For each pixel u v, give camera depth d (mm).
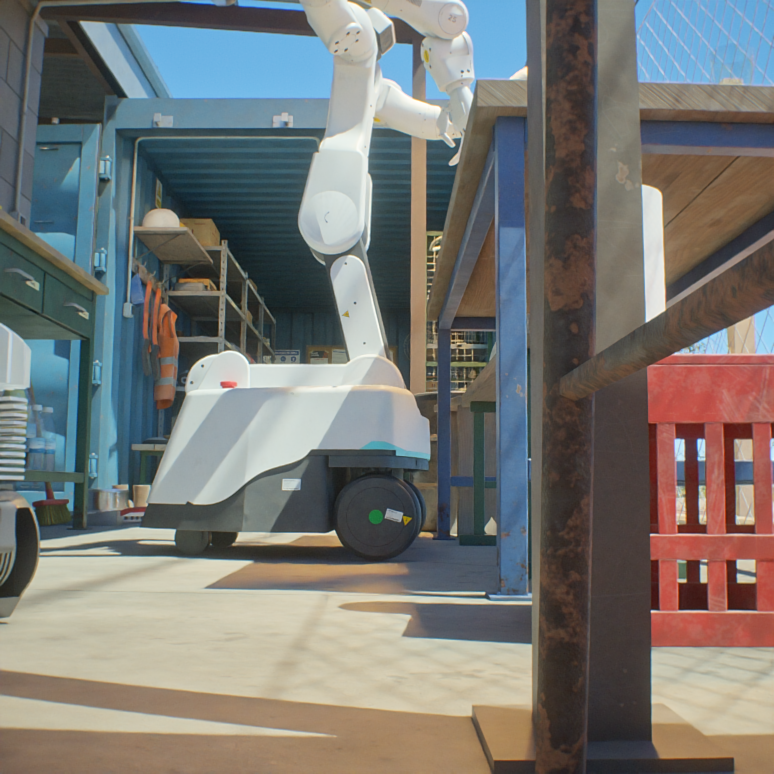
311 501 1941
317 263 9234
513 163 1347
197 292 6659
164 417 6742
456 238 2024
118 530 3197
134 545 2384
